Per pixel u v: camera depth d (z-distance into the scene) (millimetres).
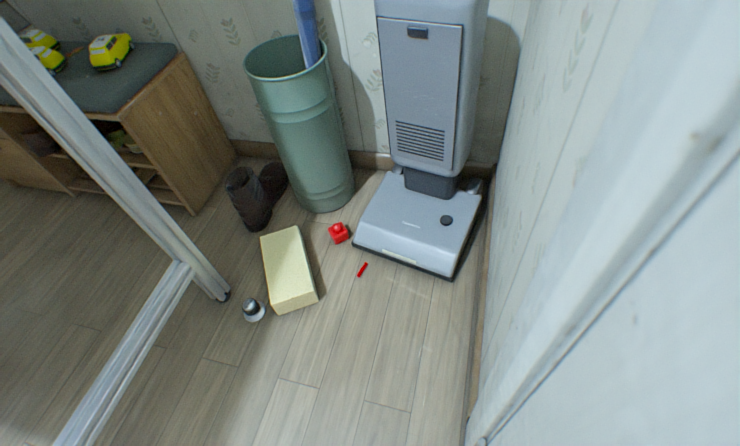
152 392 917
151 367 956
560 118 346
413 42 708
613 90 216
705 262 116
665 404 127
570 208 223
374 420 822
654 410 133
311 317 990
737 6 99
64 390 946
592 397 189
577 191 214
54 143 1194
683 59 118
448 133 836
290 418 844
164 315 823
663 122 129
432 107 802
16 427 903
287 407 859
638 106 147
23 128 1208
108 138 1182
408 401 838
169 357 967
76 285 1146
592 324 210
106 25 1136
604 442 169
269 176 1255
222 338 983
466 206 1053
